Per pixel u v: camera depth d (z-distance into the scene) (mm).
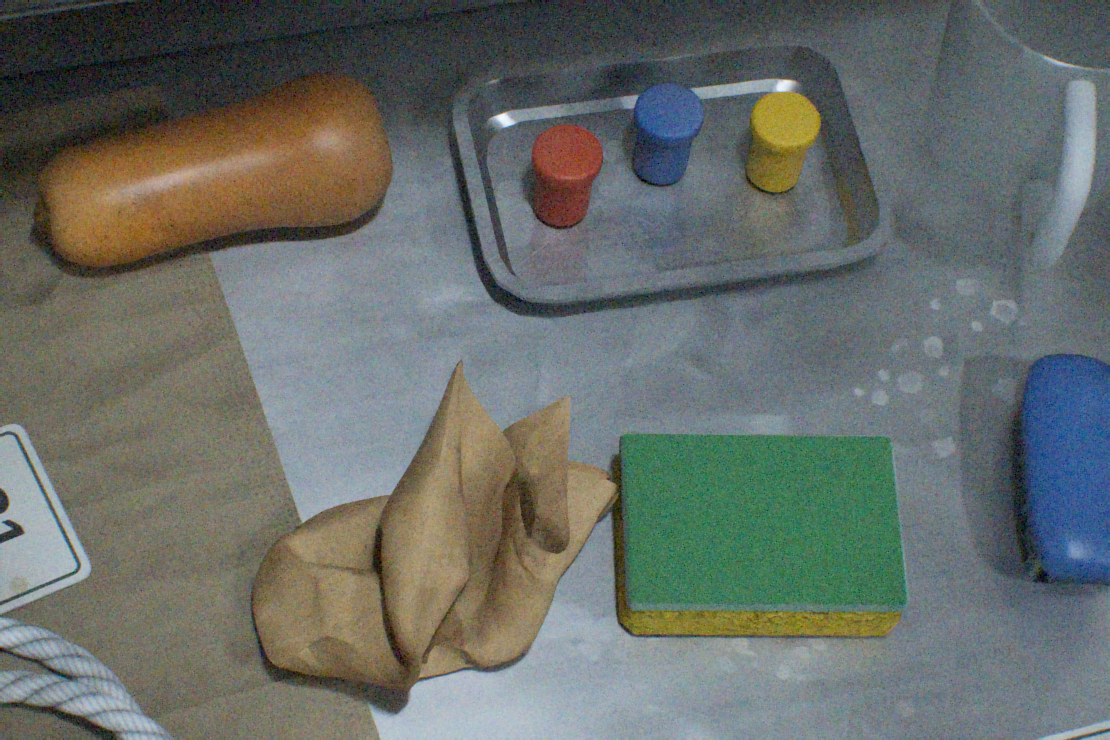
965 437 1035
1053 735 972
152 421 1013
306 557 969
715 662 980
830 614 971
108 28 1075
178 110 1087
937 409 1040
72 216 1009
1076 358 1020
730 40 1096
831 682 979
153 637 968
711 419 1031
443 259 1059
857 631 981
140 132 1027
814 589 964
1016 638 993
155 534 989
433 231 1066
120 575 980
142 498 996
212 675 962
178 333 1033
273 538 992
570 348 1043
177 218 1017
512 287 1029
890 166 1097
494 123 1091
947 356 1053
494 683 970
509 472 967
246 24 1093
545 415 978
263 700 959
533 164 1041
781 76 1109
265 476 1004
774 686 977
